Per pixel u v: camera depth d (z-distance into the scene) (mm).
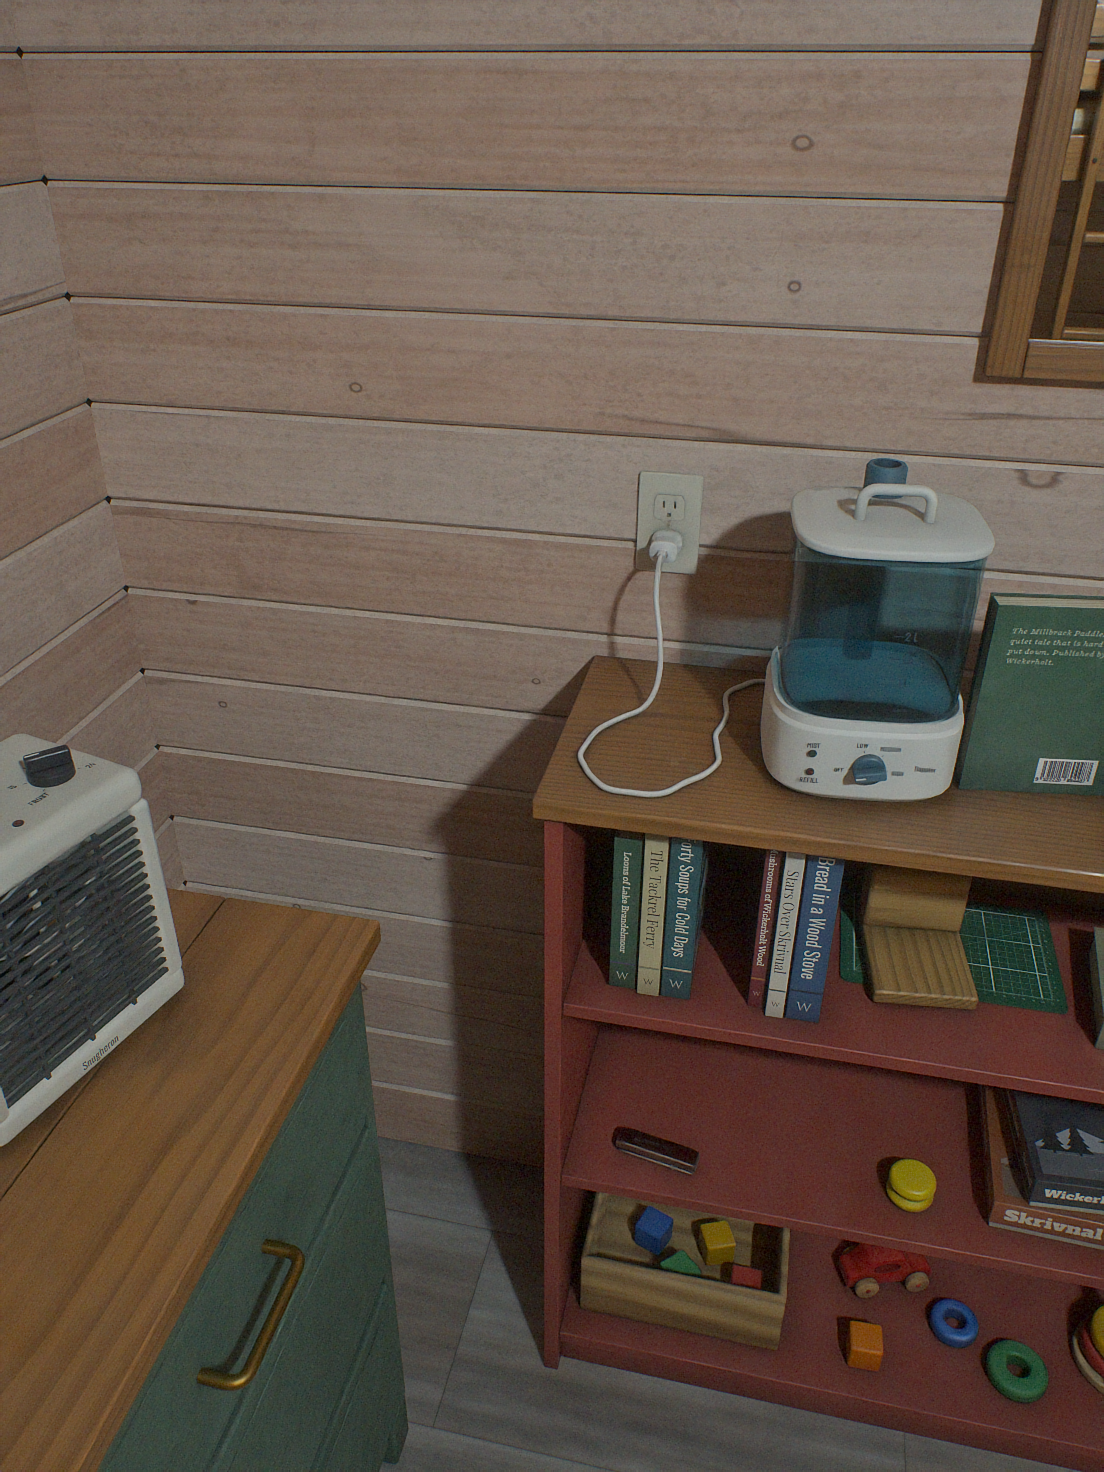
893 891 1287
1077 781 1100
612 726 1220
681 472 1242
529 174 1128
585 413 1234
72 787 851
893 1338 1537
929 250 1083
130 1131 868
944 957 1274
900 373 1143
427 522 1342
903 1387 1480
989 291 1089
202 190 1208
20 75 1183
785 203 1091
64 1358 715
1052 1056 1175
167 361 1313
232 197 1204
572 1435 1505
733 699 1273
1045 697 1058
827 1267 1628
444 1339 1618
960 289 1093
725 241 1119
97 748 1459
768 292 1133
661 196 1115
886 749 1051
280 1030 959
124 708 1510
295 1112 970
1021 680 1052
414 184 1159
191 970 1022
